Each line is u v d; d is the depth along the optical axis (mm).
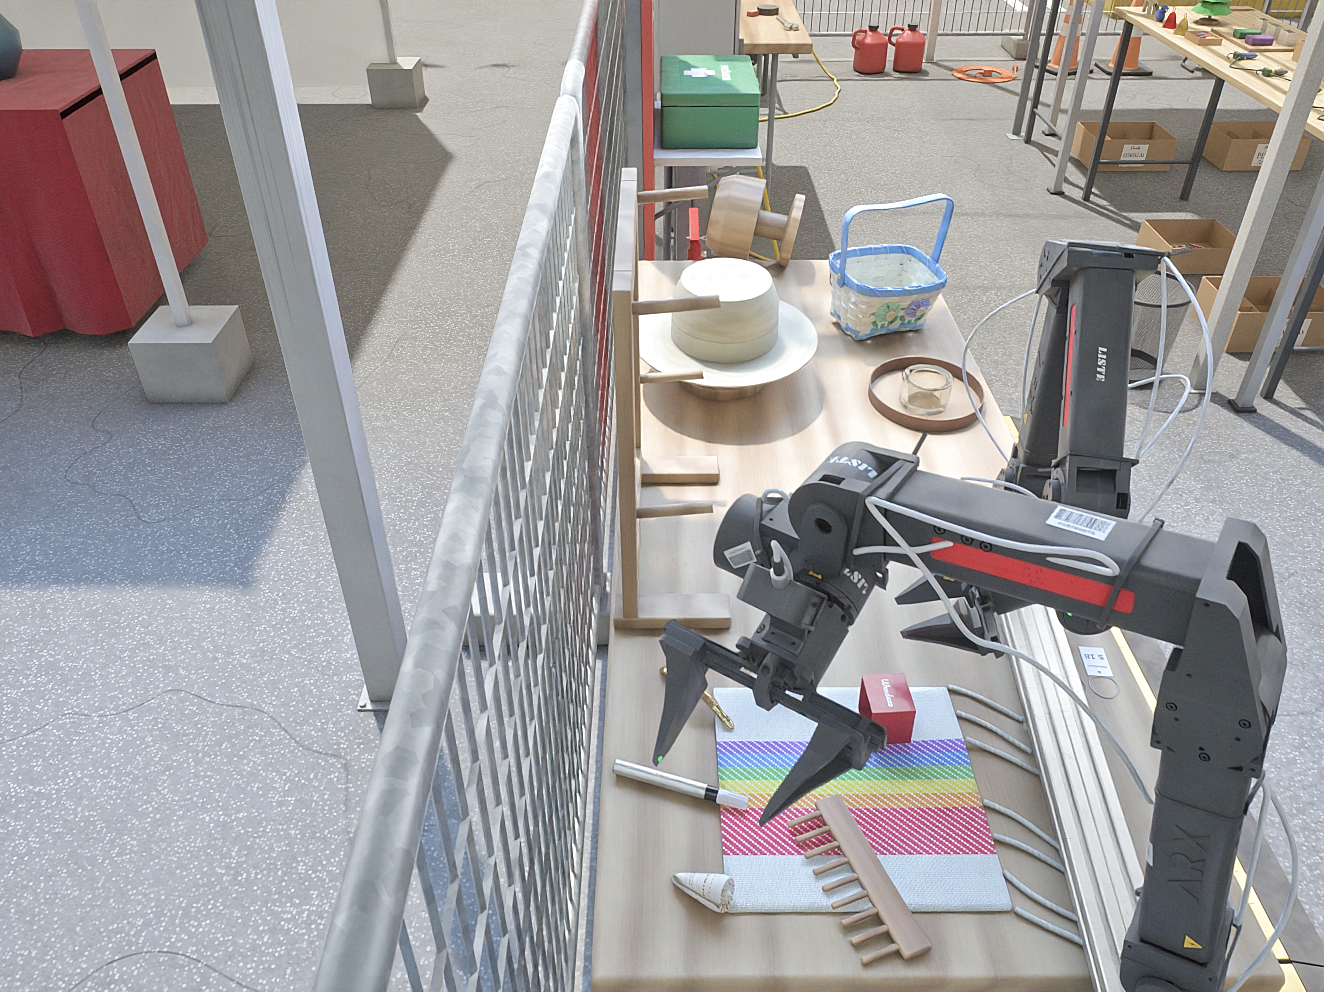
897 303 1732
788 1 4120
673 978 881
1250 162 4650
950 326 1843
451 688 612
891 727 1063
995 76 5957
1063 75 4919
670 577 1298
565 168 1519
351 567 1899
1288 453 2842
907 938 899
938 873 957
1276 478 2747
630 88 1952
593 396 1926
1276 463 2804
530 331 1118
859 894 934
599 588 2183
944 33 6196
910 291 1716
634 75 1938
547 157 1332
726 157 2076
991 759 1067
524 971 1050
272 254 1534
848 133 5119
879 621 1232
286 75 1439
